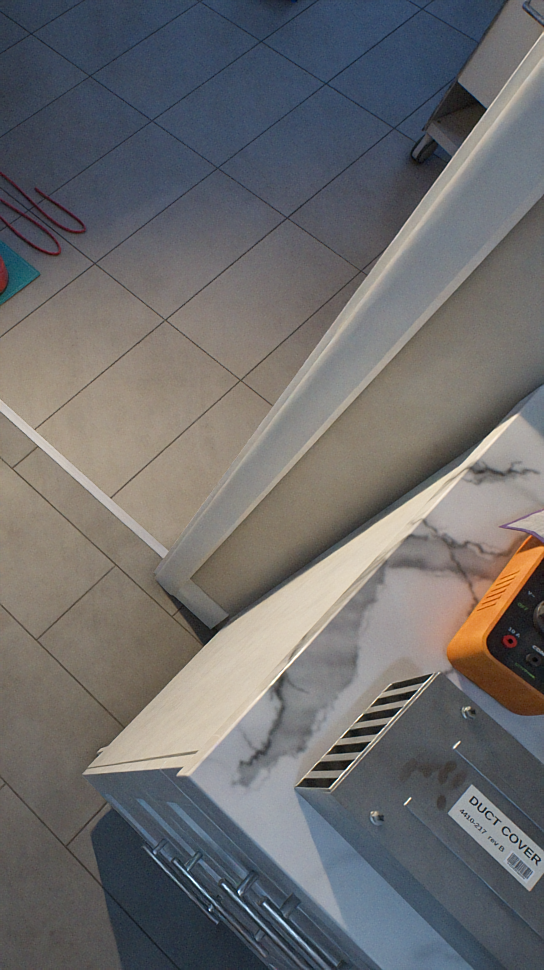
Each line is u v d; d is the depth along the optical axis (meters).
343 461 0.790
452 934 0.397
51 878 1.252
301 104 1.939
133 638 1.407
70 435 1.563
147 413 1.588
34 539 1.475
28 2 2.056
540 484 0.520
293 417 0.784
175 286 1.713
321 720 0.456
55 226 1.768
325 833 0.433
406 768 0.397
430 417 0.658
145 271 1.727
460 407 0.626
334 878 0.424
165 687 1.257
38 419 1.575
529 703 0.436
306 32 2.040
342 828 0.421
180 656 1.397
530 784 0.395
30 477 1.525
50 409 1.585
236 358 1.645
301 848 0.429
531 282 0.509
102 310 1.683
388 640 0.476
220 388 1.616
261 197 1.819
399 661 0.471
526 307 0.523
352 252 1.763
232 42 2.018
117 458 1.547
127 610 1.427
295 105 1.937
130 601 1.434
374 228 1.792
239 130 1.899
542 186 0.453
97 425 1.574
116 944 1.218
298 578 0.935
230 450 1.560
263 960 1.096
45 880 1.250
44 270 1.720
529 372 0.556
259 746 0.450
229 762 0.446
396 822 0.387
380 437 0.723
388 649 0.474
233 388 1.616
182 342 1.657
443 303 0.570
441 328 0.587
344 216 1.803
